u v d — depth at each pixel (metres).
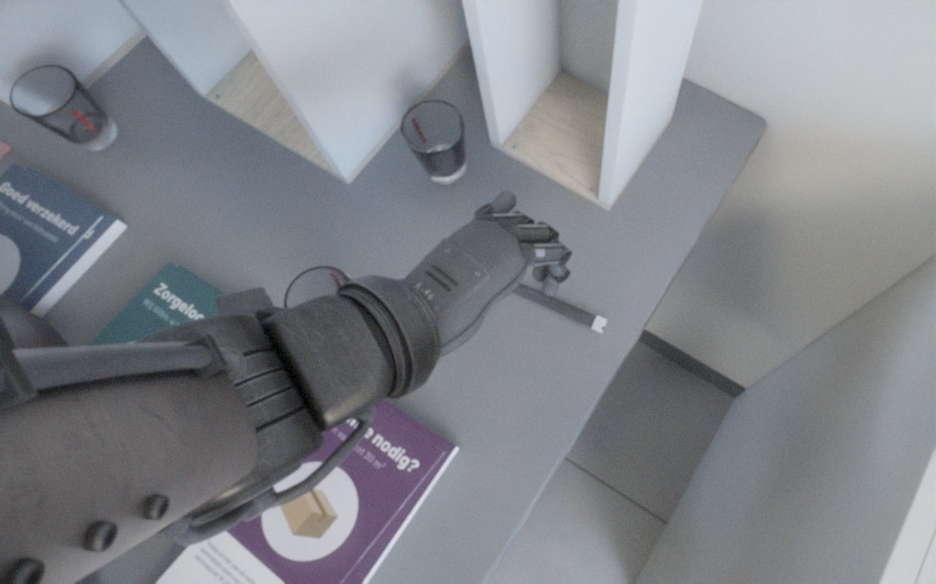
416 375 0.297
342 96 0.460
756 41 0.492
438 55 0.541
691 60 0.549
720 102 0.560
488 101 0.477
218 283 0.493
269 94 0.547
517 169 0.533
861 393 0.555
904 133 0.486
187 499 0.167
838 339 0.737
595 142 0.534
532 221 0.399
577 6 0.480
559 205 0.521
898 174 0.525
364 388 0.275
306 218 0.514
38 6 0.491
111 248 0.502
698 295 0.955
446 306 0.319
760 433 0.849
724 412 1.242
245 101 0.544
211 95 0.546
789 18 0.458
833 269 0.695
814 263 0.707
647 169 0.534
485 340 0.479
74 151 0.533
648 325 1.199
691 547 0.855
